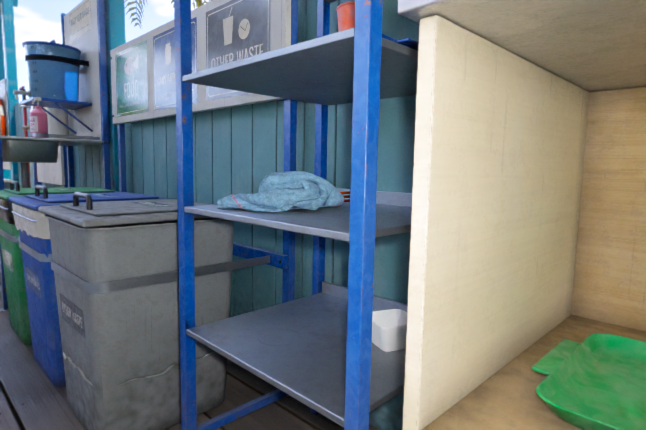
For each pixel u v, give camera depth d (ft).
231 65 2.385
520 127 1.693
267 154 4.665
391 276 3.592
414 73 2.416
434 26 1.208
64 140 7.032
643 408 1.465
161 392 3.681
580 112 2.239
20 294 5.301
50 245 4.187
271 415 4.018
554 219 2.095
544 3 1.117
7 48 13.398
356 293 1.828
